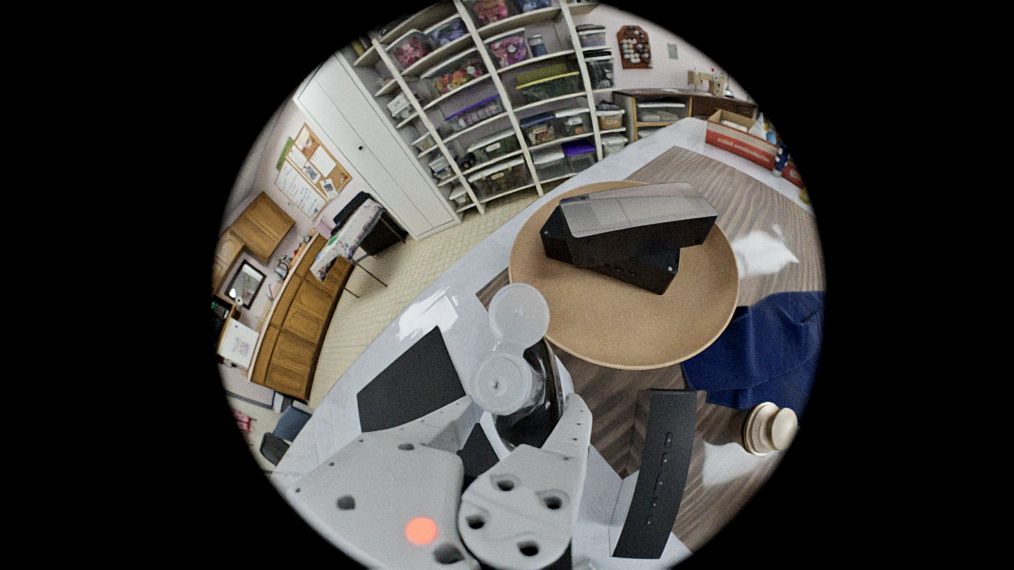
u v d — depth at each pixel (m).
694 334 0.142
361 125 0.912
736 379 0.126
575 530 0.120
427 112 1.022
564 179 1.732
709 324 0.136
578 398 0.088
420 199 1.631
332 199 1.700
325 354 1.858
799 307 0.110
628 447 0.153
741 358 0.131
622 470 0.142
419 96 1.022
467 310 0.316
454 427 0.070
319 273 1.608
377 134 1.019
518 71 0.931
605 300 0.214
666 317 0.173
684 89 0.757
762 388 0.110
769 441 0.054
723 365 0.145
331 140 0.919
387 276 2.008
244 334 0.934
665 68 0.685
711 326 0.133
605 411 0.181
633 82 0.886
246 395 0.903
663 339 0.159
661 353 0.147
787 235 0.151
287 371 1.372
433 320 0.333
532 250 0.263
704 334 0.133
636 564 0.071
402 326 0.358
